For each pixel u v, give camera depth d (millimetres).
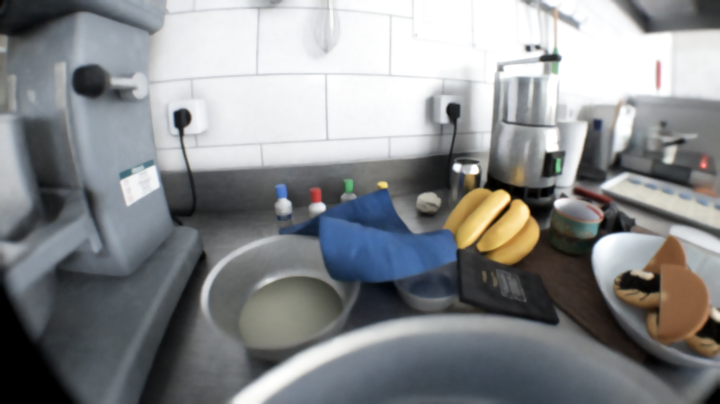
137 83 168
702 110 643
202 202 411
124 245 159
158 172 245
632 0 945
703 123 641
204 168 419
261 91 438
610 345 129
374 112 531
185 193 395
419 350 115
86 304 95
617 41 940
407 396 110
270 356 129
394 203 524
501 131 467
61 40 94
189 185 396
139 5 165
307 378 86
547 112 405
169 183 378
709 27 672
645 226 317
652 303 129
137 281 152
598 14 826
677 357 66
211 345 149
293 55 447
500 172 465
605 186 525
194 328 161
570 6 730
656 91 1438
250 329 168
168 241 234
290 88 458
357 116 519
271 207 469
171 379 99
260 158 461
